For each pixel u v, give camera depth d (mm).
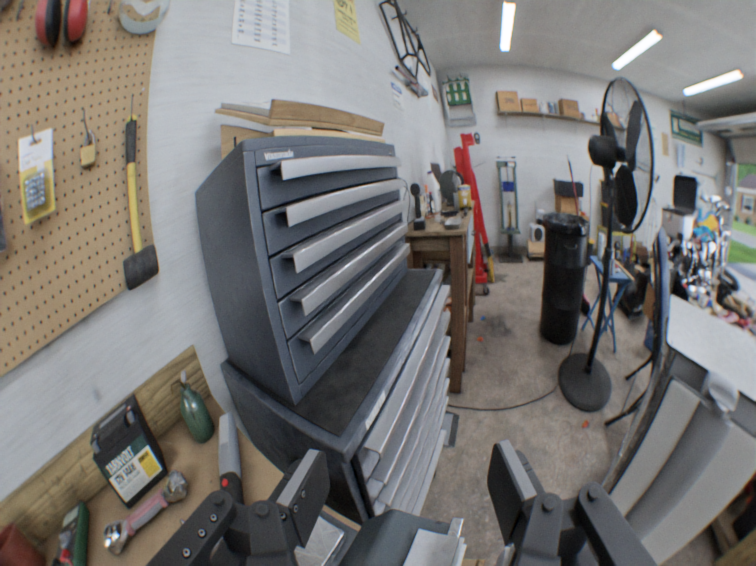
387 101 1533
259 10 515
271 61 632
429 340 551
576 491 515
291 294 381
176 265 416
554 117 2513
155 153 320
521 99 2681
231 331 453
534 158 3055
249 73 559
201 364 474
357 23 1132
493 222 3806
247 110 378
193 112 407
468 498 860
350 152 530
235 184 307
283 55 677
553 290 1515
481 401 1421
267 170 325
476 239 2669
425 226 1462
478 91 3252
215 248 399
